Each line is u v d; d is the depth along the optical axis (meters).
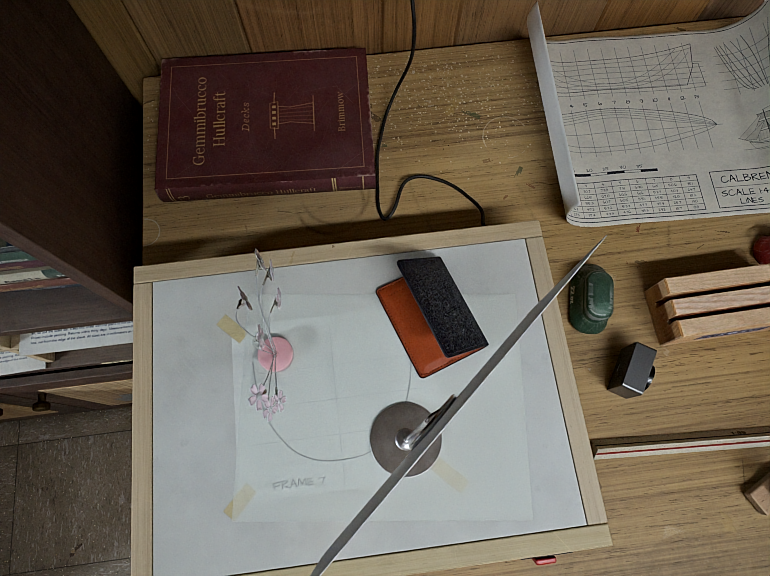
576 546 0.505
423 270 0.542
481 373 0.225
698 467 0.593
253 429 0.534
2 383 0.972
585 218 0.676
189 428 0.535
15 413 1.237
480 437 0.534
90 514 1.372
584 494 0.518
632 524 0.576
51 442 1.423
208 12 0.667
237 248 0.665
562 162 0.635
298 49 0.745
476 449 0.530
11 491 1.387
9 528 1.362
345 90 0.692
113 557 1.344
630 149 0.706
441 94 0.731
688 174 0.697
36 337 0.852
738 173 0.697
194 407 0.541
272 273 0.492
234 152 0.665
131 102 0.759
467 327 0.539
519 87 0.735
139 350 0.557
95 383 1.032
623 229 0.675
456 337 0.519
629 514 0.578
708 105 0.727
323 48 0.749
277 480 0.521
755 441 0.593
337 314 0.569
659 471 0.591
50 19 0.567
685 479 0.589
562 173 0.635
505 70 0.743
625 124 0.717
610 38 0.757
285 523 0.510
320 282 0.579
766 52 0.721
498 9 0.721
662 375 0.622
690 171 0.698
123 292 0.662
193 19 0.674
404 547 0.504
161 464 0.525
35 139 0.513
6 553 1.345
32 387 0.995
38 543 1.352
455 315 0.537
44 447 1.419
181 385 0.547
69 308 0.739
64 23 0.595
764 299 0.597
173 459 0.526
